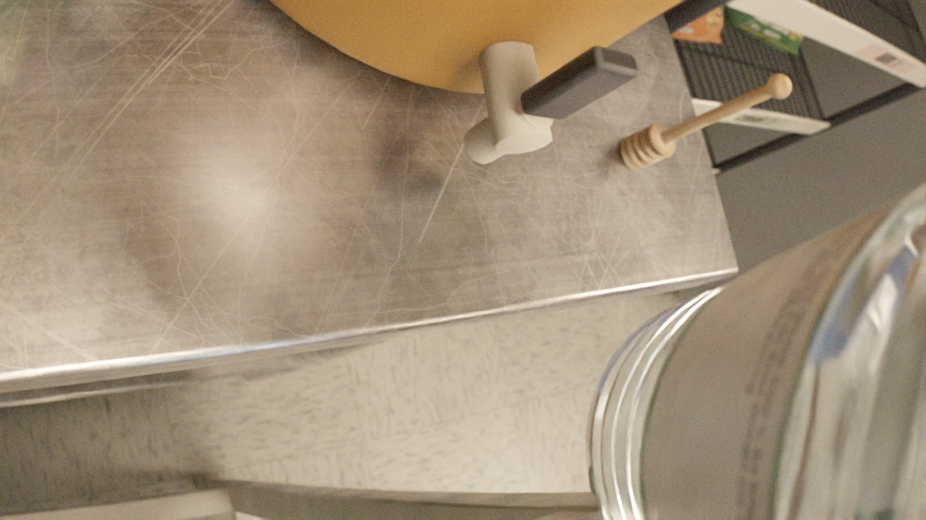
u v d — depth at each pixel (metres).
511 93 0.282
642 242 0.393
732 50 1.430
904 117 1.130
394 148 0.315
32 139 0.226
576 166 0.378
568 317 1.444
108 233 0.237
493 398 1.296
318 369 1.123
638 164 0.397
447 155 0.331
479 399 1.278
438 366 1.248
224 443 1.008
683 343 0.100
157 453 0.947
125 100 0.251
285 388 1.084
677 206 0.420
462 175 0.333
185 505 0.826
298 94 0.295
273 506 0.730
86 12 0.247
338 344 0.303
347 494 0.599
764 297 0.077
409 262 0.306
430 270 0.311
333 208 0.292
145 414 0.952
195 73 0.270
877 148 1.185
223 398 1.025
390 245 0.302
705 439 0.075
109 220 0.238
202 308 0.251
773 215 1.396
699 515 0.074
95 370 0.225
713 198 0.445
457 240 0.322
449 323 0.315
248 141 0.277
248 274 0.264
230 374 0.820
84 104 0.241
